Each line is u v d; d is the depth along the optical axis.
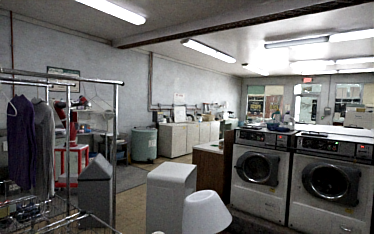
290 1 2.734
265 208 2.460
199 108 8.324
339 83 8.859
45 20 3.931
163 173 2.065
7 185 3.321
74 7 3.312
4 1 3.229
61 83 1.670
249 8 3.059
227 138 2.837
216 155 2.865
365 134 2.383
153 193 2.008
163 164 2.360
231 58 6.277
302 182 2.152
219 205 0.779
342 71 7.762
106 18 3.711
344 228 2.016
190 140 6.485
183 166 2.316
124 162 5.368
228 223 0.761
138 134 5.204
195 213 0.755
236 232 2.550
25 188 1.416
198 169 3.051
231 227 2.589
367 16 3.252
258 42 4.791
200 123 6.855
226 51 5.746
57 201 3.213
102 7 3.075
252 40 4.661
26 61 3.794
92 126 4.669
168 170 2.161
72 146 3.356
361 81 8.376
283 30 3.962
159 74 6.458
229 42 4.888
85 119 4.728
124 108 5.537
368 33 3.679
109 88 5.147
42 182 1.551
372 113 5.457
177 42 5.059
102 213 2.580
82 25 4.115
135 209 3.071
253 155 2.424
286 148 2.300
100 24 4.021
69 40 4.339
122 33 4.521
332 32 3.974
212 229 0.729
